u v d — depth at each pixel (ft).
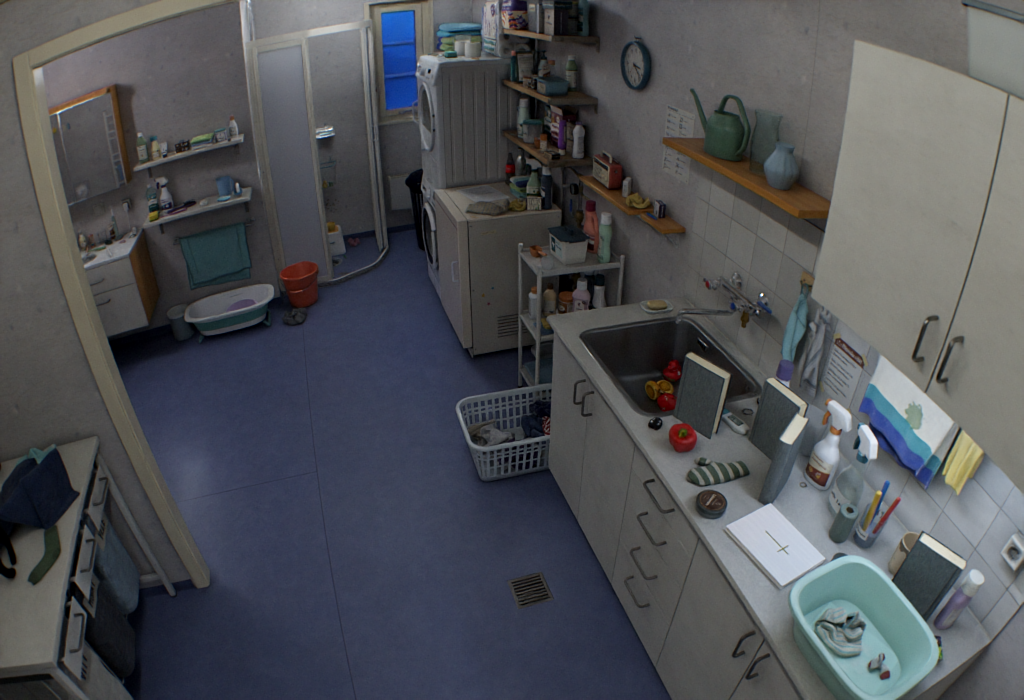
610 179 8.743
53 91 8.874
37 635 4.102
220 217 12.495
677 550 5.885
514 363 12.301
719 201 6.886
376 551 8.795
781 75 5.152
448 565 8.628
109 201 11.124
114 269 10.797
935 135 2.800
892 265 3.534
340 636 7.708
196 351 12.928
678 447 5.809
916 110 2.862
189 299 13.434
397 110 15.467
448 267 11.987
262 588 8.226
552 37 8.166
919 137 2.930
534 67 11.110
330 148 15.275
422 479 9.895
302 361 12.459
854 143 3.495
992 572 4.059
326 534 9.013
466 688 7.203
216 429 10.840
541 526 9.172
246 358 12.618
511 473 9.847
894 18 3.515
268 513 9.301
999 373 2.862
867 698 3.496
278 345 12.963
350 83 14.249
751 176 5.509
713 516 5.235
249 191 12.029
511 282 11.561
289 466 10.103
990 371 2.930
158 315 13.352
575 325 7.656
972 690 4.315
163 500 7.036
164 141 10.841
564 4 7.934
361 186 16.303
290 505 9.439
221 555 8.636
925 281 3.286
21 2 2.983
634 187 8.815
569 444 8.359
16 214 4.301
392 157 16.044
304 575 8.432
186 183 11.667
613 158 8.784
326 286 15.007
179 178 11.526
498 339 12.285
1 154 3.850
